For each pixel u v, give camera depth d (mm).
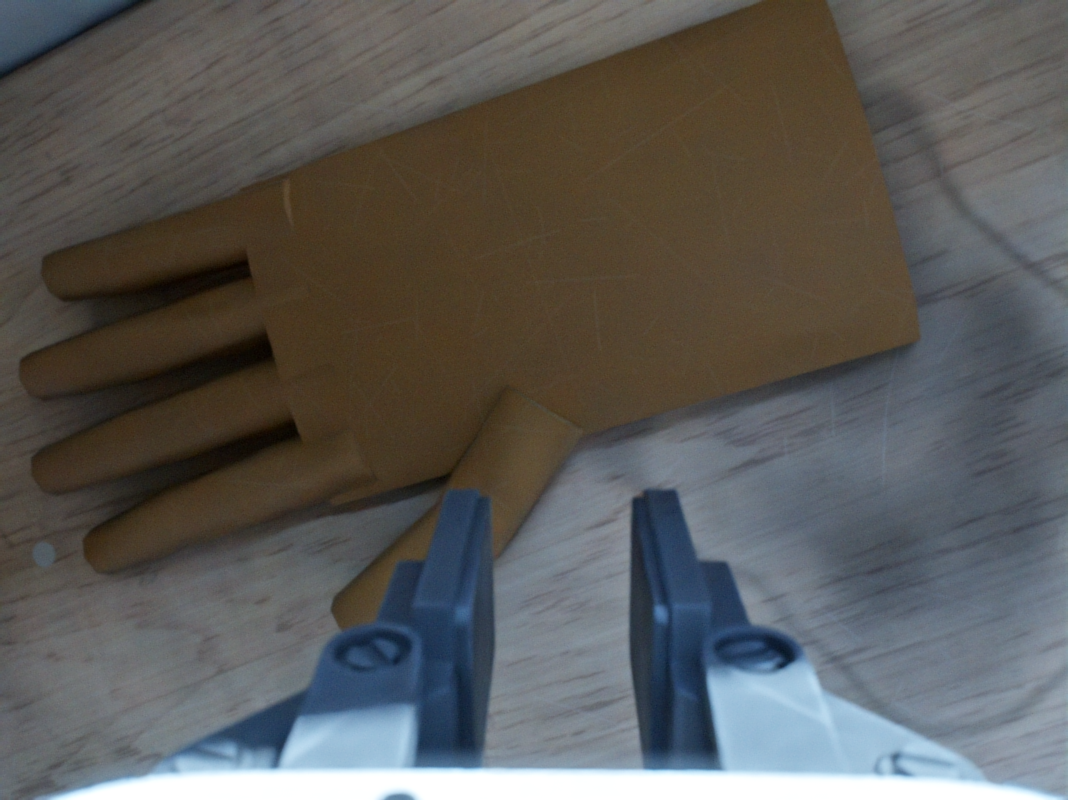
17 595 285
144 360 255
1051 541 233
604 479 252
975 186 232
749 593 247
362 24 257
